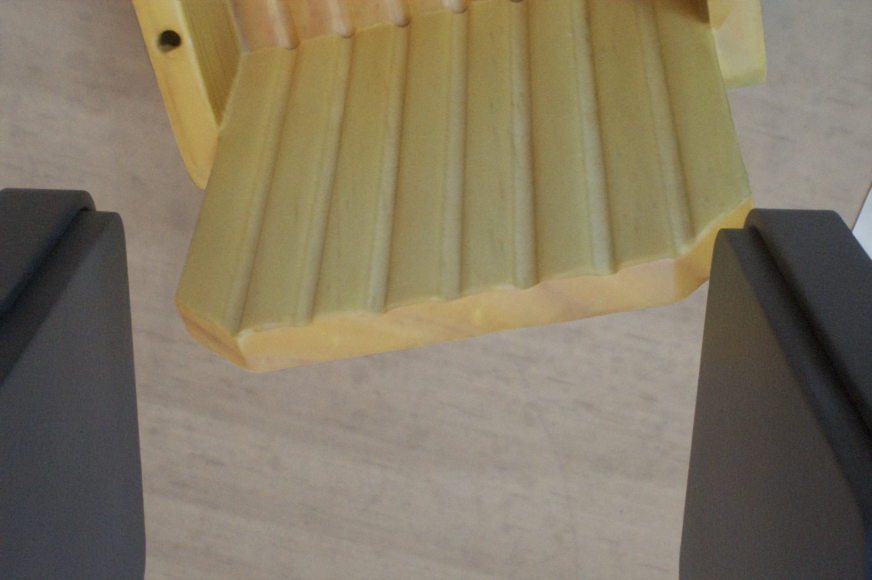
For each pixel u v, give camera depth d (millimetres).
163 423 319
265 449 319
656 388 303
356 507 323
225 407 315
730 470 86
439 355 305
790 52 271
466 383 307
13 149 294
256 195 234
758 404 79
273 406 314
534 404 308
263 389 313
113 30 282
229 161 243
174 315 307
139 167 293
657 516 317
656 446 309
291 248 218
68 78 287
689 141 213
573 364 303
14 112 291
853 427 66
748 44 237
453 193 220
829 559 65
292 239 220
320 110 249
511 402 308
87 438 85
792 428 72
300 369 310
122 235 93
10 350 72
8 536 70
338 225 219
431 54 254
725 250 89
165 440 320
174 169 293
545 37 248
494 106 235
